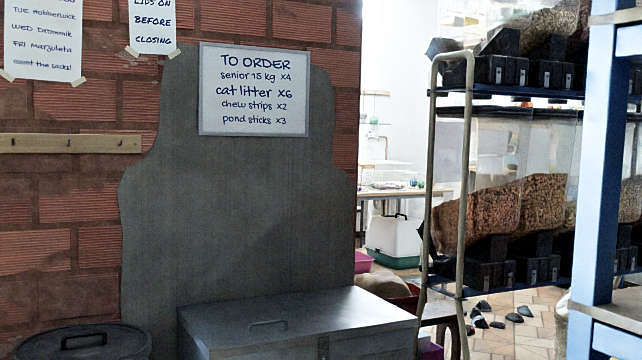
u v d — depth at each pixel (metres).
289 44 2.108
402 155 6.604
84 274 1.869
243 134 2.050
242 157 2.067
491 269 2.027
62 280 1.838
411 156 6.663
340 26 2.192
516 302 4.170
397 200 4.897
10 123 1.729
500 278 2.051
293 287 2.215
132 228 1.918
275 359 1.708
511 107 1.950
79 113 1.810
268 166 2.116
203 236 2.032
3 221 1.745
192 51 1.947
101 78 1.831
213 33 1.978
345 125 2.248
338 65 2.205
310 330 1.779
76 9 1.773
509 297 4.290
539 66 2.037
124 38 1.847
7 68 1.706
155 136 1.923
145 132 1.907
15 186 1.750
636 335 0.751
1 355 1.782
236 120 2.037
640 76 2.282
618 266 2.343
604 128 0.779
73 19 1.772
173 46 1.916
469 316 3.810
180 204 1.983
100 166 1.855
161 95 1.916
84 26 1.793
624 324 0.759
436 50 2.233
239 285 2.113
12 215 1.754
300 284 2.228
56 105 1.778
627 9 0.745
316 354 1.770
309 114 2.169
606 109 0.775
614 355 0.775
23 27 1.713
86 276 1.870
